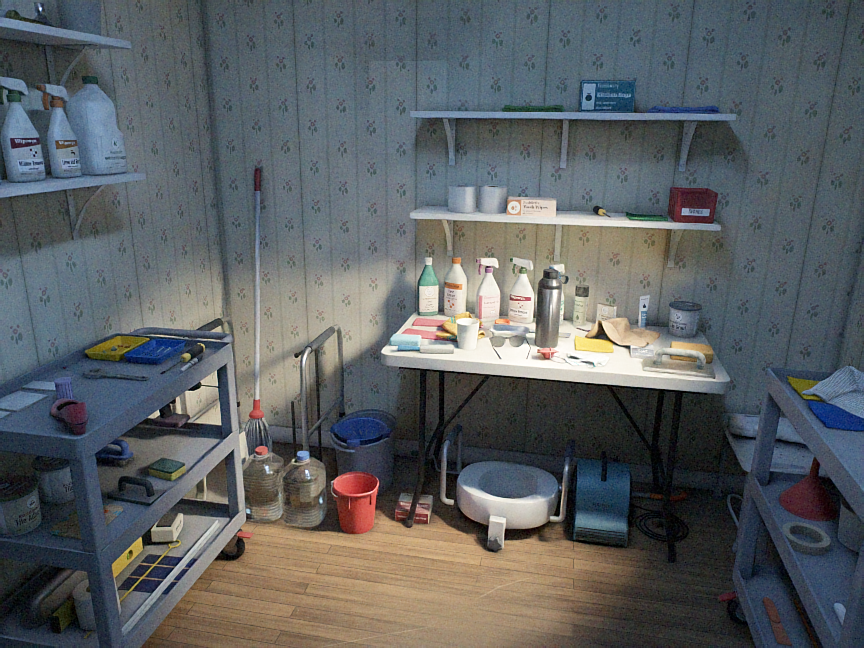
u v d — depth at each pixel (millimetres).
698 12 2421
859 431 1614
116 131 2074
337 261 2985
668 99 2523
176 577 2083
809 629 1897
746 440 2541
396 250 2914
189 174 2785
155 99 2525
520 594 2260
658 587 2303
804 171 2499
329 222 2940
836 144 2452
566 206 2713
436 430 2855
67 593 2008
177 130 2679
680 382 2192
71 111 1990
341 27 2692
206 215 2937
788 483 2027
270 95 2831
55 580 1962
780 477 2032
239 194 2989
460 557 2449
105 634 1718
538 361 2325
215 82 2864
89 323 2259
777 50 2405
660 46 2478
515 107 2421
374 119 2771
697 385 2183
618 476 2560
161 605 1928
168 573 2101
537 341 2467
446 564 2409
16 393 1858
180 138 2703
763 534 2230
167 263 2676
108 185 2303
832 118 2431
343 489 2651
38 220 2010
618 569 2394
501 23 2567
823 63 2387
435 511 2737
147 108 2482
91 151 2016
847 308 2605
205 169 2903
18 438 1584
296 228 2980
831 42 2364
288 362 3184
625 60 2515
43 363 2070
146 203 2516
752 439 2550
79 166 1978
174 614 2149
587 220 2468
